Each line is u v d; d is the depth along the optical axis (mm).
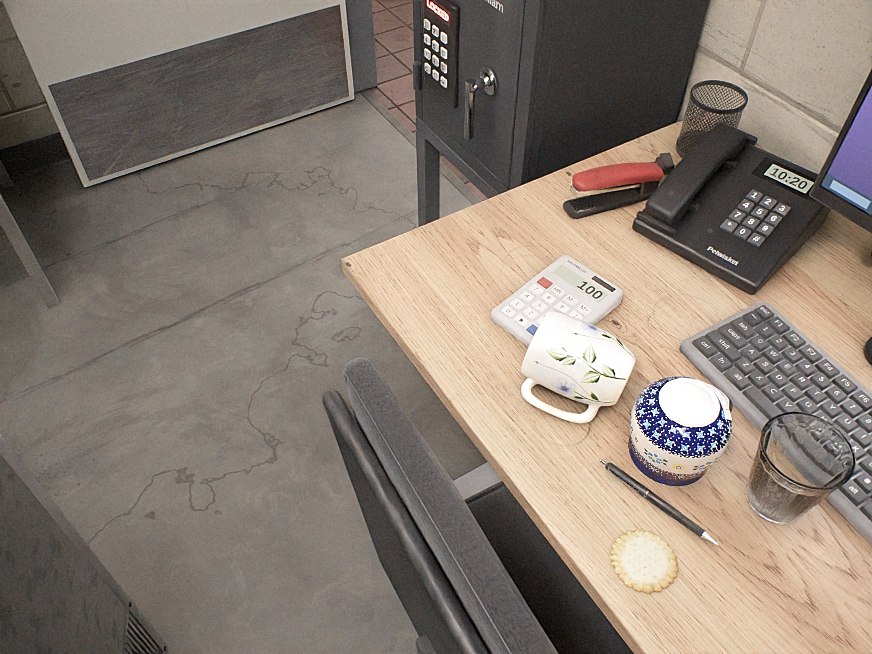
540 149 1191
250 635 1420
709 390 757
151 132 2286
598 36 1097
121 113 2199
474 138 1288
